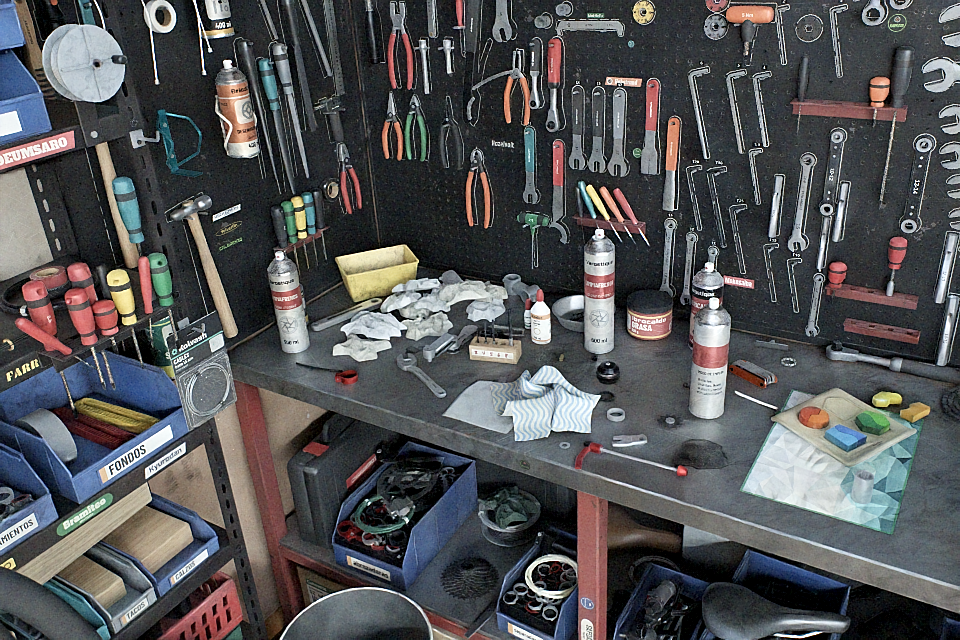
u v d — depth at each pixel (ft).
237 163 6.177
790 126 5.427
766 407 5.334
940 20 4.730
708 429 5.161
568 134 6.355
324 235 7.141
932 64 4.842
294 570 7.390
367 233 7.631
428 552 6.722
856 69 5.085
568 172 6.433
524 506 6.954
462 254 7.331
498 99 6.491
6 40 3.674
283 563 7.242
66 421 5.064
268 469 6.846
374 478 7.067
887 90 4.973
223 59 5.888
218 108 5.921
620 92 5.921
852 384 5.509
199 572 5.290
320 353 6.338
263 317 6.712
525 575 6.114
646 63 5.755
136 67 5.323
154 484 6.174
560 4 5.802
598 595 5.307
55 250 5.133
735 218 5.880
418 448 7.436
